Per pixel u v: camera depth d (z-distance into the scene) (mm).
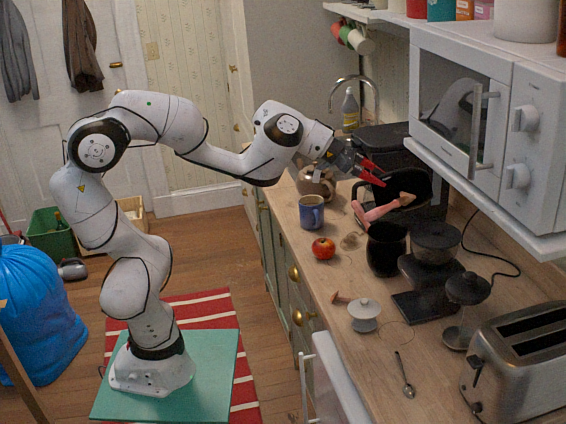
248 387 2223
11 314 2092
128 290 1057
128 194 3624
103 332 2608
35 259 2247
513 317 983
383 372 1131
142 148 3376
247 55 2296
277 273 2323
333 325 1287
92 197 1039
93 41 3062
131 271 1096
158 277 1142
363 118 2450
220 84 3299
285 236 1684
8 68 2916
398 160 1497
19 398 2201
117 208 1087
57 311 2304
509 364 876
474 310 1282
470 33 904
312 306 1630
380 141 1502
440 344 1190
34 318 2171
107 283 1076
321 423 1461
